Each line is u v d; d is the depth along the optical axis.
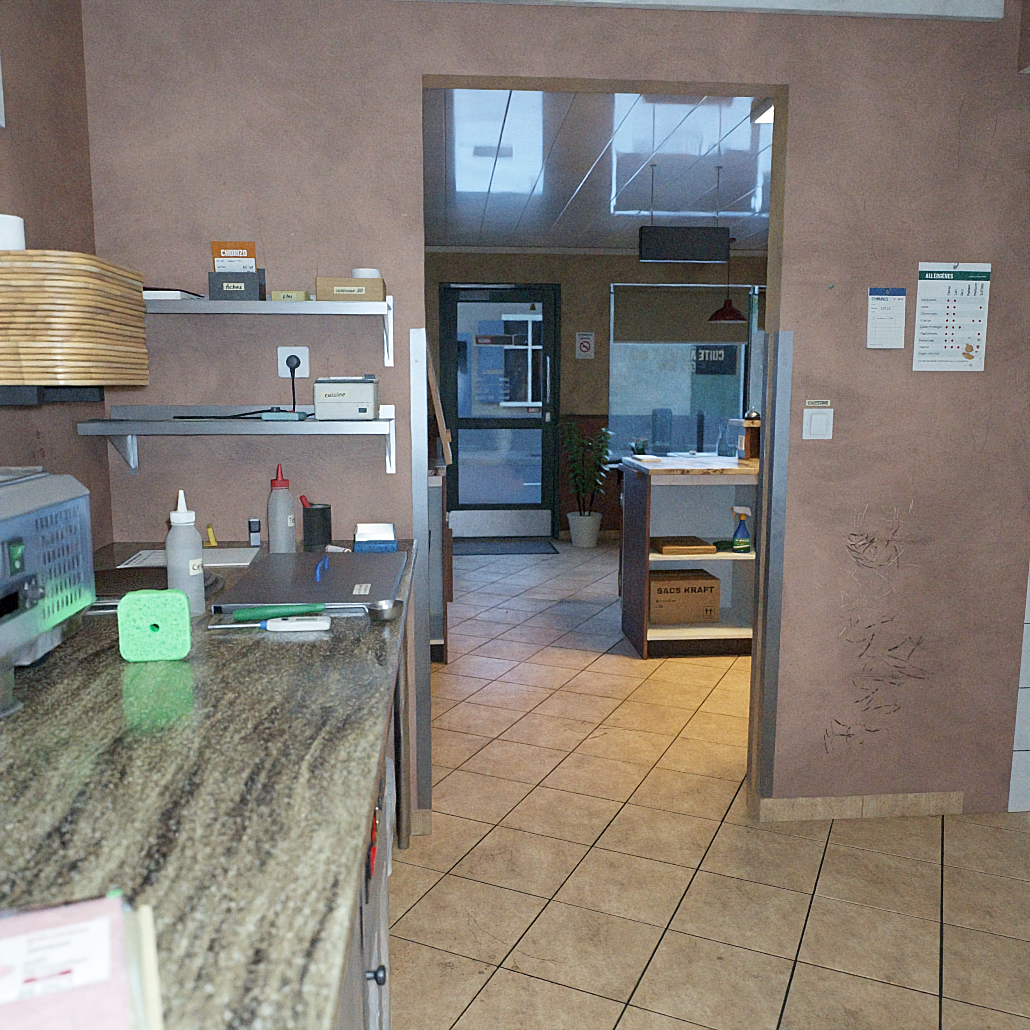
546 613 5.300
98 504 2.390
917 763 2.778
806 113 2.472
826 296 2.549
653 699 3.847
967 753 2.786
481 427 7.658
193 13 2.319
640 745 3.356
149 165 2.364
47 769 1.014
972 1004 1.948
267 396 2.472
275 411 2.292
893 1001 1.956
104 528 2.431
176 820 0.896
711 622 4.632
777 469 2.608
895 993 1.982
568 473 7.737
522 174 4.859
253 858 0.825
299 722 1.158
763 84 2.460
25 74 1.986
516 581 6.149
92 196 2.364
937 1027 1.875
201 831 0.874
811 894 2.376
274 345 2.454
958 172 2.526
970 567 2.699
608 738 3.422
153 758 1.045
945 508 2.666
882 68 2.470
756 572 2.761
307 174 2.397
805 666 2.704
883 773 2.774
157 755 1.054
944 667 2.739
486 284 7.459
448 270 7.421
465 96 3.538
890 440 2.623
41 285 1.325
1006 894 2.368
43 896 0.761
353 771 1.012
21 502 1.107
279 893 0.768
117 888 0.774
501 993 1.983
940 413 2.623
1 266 1.317
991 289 2.582
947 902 2.332
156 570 1.983
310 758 1.047
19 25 1.958
